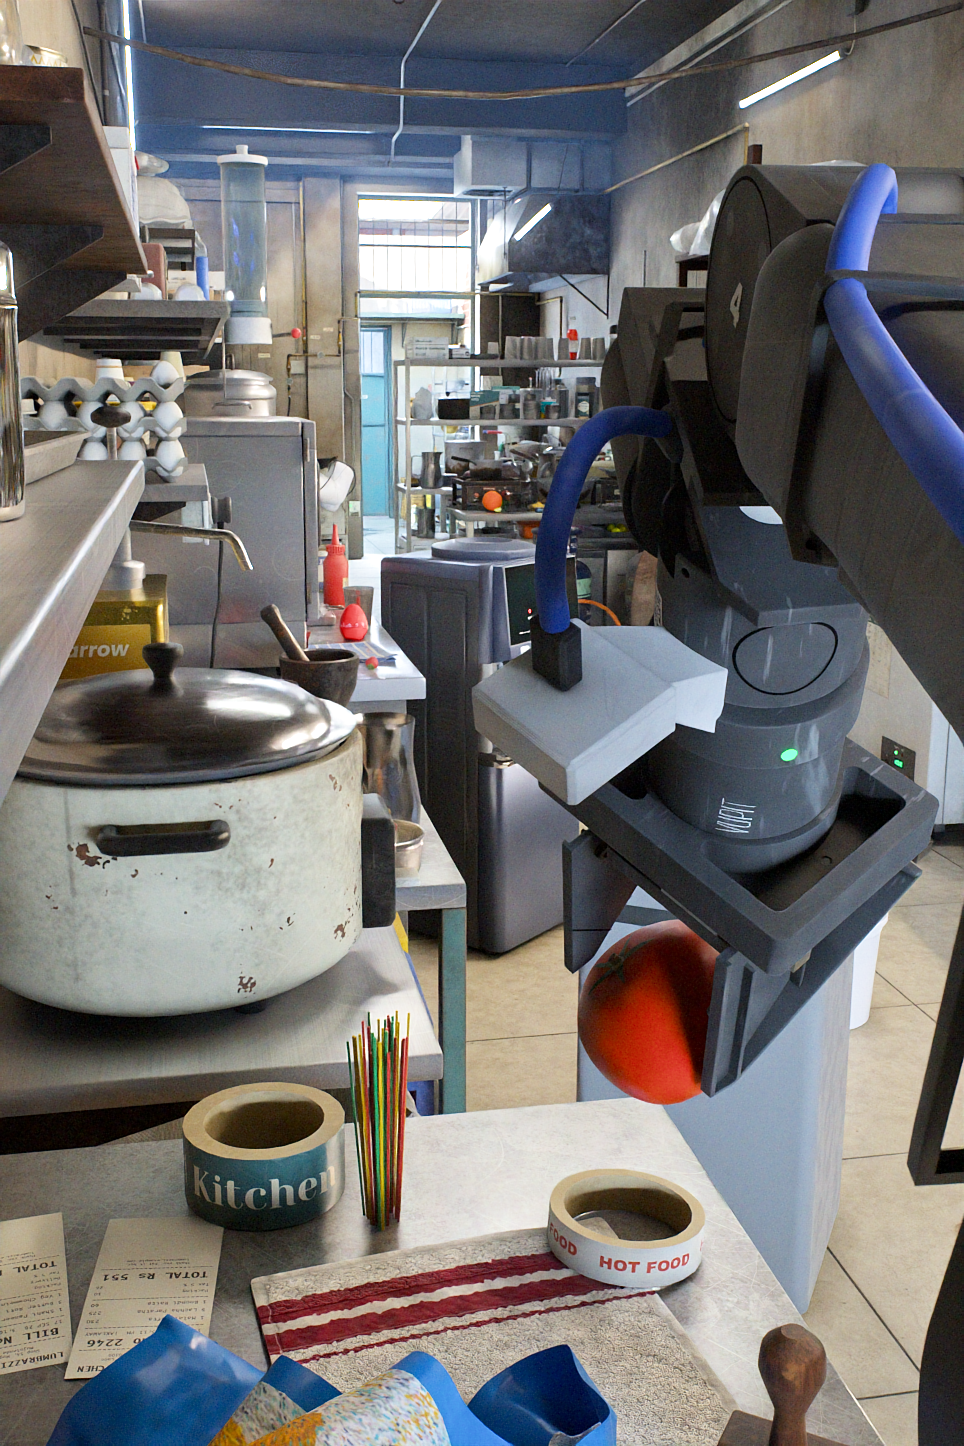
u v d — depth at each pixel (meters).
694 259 7.178
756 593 0.338
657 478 0.399
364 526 14.760
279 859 1.113
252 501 2.581
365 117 8.952
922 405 0.173
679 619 0.370
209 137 9.804
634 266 9.221
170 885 1.077
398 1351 0.777
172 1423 0.667
